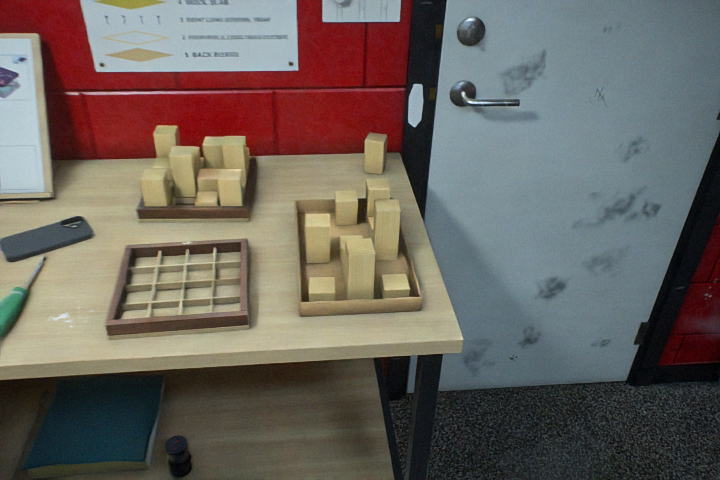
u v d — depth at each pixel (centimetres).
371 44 140.3
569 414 201.0
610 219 173.7
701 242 179.4
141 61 137.2
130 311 104.6
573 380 208.9
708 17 144.9
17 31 131.7
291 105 146.3
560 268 181.7
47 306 106.5
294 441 161.0
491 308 187.7
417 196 161.5
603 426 197.7
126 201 133.6
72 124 143.7
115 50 135.4
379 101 147.9
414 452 122.1
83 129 144.6
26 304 106.8
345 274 108.1
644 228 176.6
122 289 106.2
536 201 168.0
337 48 140.0
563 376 207.4
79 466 150.5
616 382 212.5
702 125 160.3
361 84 145.2
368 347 101.3
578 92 151.8
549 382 208.3
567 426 197.2
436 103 149.6
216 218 127.5
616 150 161.8
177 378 177.0
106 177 141.4
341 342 101.2
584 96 152.5
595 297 189.3
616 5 141.1
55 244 118.8
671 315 194.3
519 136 156.7
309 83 143.8
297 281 113.4
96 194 135.5
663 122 158.7
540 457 187.8
